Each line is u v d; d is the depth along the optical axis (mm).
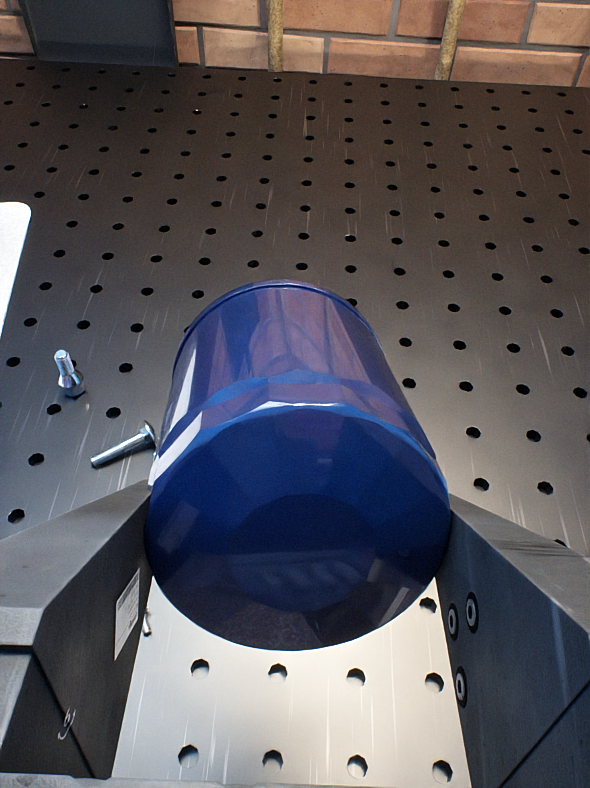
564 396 575
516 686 110
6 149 801
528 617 106
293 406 136
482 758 125
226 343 176
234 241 700
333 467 140
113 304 634
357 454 140
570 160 819
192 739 396
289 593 152
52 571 99
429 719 407
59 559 105
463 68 1139
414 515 148
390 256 691
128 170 779
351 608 157
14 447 526
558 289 665
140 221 717
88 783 69
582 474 524
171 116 861
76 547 112
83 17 1086
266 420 136
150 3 1060
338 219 729
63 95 888
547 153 828
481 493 511
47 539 115
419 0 1060
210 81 924
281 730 401
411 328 624
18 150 800
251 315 189
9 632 82
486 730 123
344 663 427
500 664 118
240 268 672
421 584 159
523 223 733
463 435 546
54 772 94
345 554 148
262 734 399
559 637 94
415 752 395
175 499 143
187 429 148
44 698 88
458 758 394
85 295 641
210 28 1126
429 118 875
